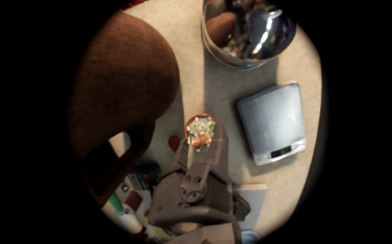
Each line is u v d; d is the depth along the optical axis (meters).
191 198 0.074
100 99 0.051
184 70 0.191
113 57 0.054
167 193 0.087
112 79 0.055
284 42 0.110
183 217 0.067
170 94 0.126
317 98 0.183
